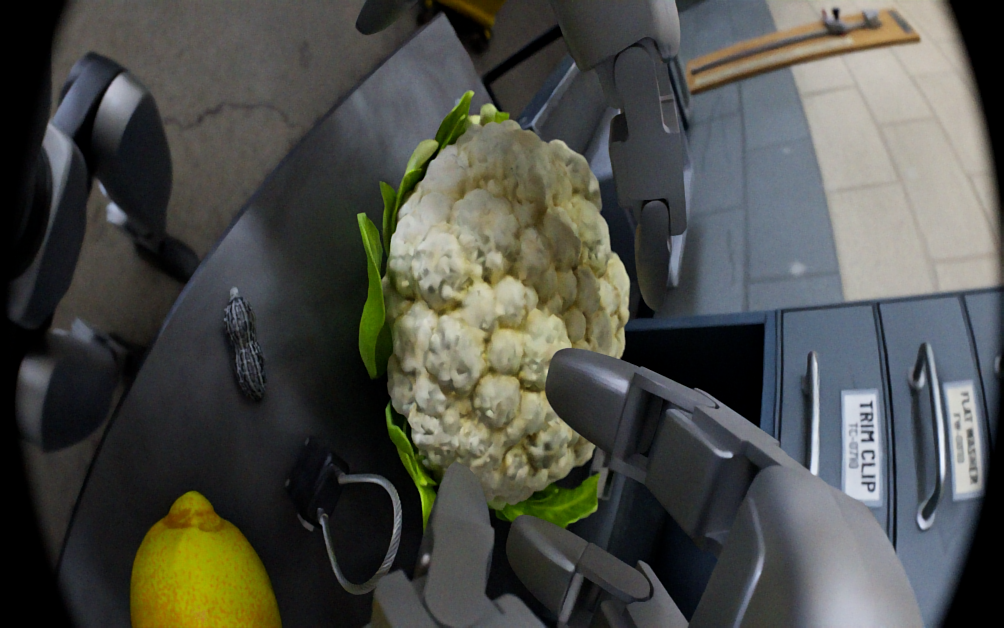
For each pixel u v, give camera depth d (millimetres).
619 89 111
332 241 202
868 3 811
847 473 169
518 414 159
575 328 175
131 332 611
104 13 469
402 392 161
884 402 173
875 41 681
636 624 95
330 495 151
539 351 156
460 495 86
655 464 97
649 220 137
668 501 90
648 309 699
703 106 1122
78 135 165
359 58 1121
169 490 125
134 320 619
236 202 836
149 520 114
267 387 170
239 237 162
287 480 168
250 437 161
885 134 557
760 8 1302
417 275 145
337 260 204
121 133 212
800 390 225
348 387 205
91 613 75
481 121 209
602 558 121
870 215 515
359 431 208
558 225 169
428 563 67
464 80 284
